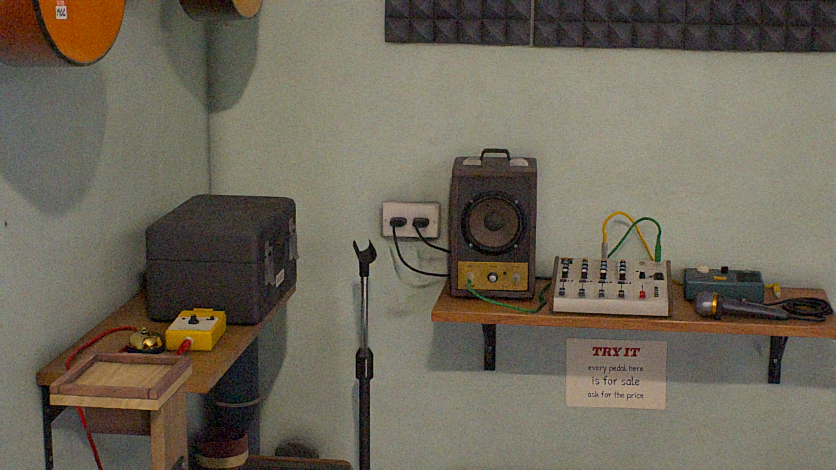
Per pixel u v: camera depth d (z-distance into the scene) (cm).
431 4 307.0
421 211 314.6
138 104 273.6
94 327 253.9
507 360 322.8
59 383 190.2
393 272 322.1
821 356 313.0
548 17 303.6
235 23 315.2
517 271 297.3
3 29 176.2
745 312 285.0
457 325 322.6
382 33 311.3
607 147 309.9
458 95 311.9
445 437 328.5
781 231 308.6
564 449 325.3
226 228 252.0
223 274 252.9
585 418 323.1
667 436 321.4
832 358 312.8
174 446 196.3
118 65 262.0
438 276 315.5
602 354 319.3
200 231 252.1
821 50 298.2
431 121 313.9
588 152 310.7
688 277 300.2
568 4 301.8
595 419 322.8
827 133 303.1
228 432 312.5
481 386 324.8
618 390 320.6
